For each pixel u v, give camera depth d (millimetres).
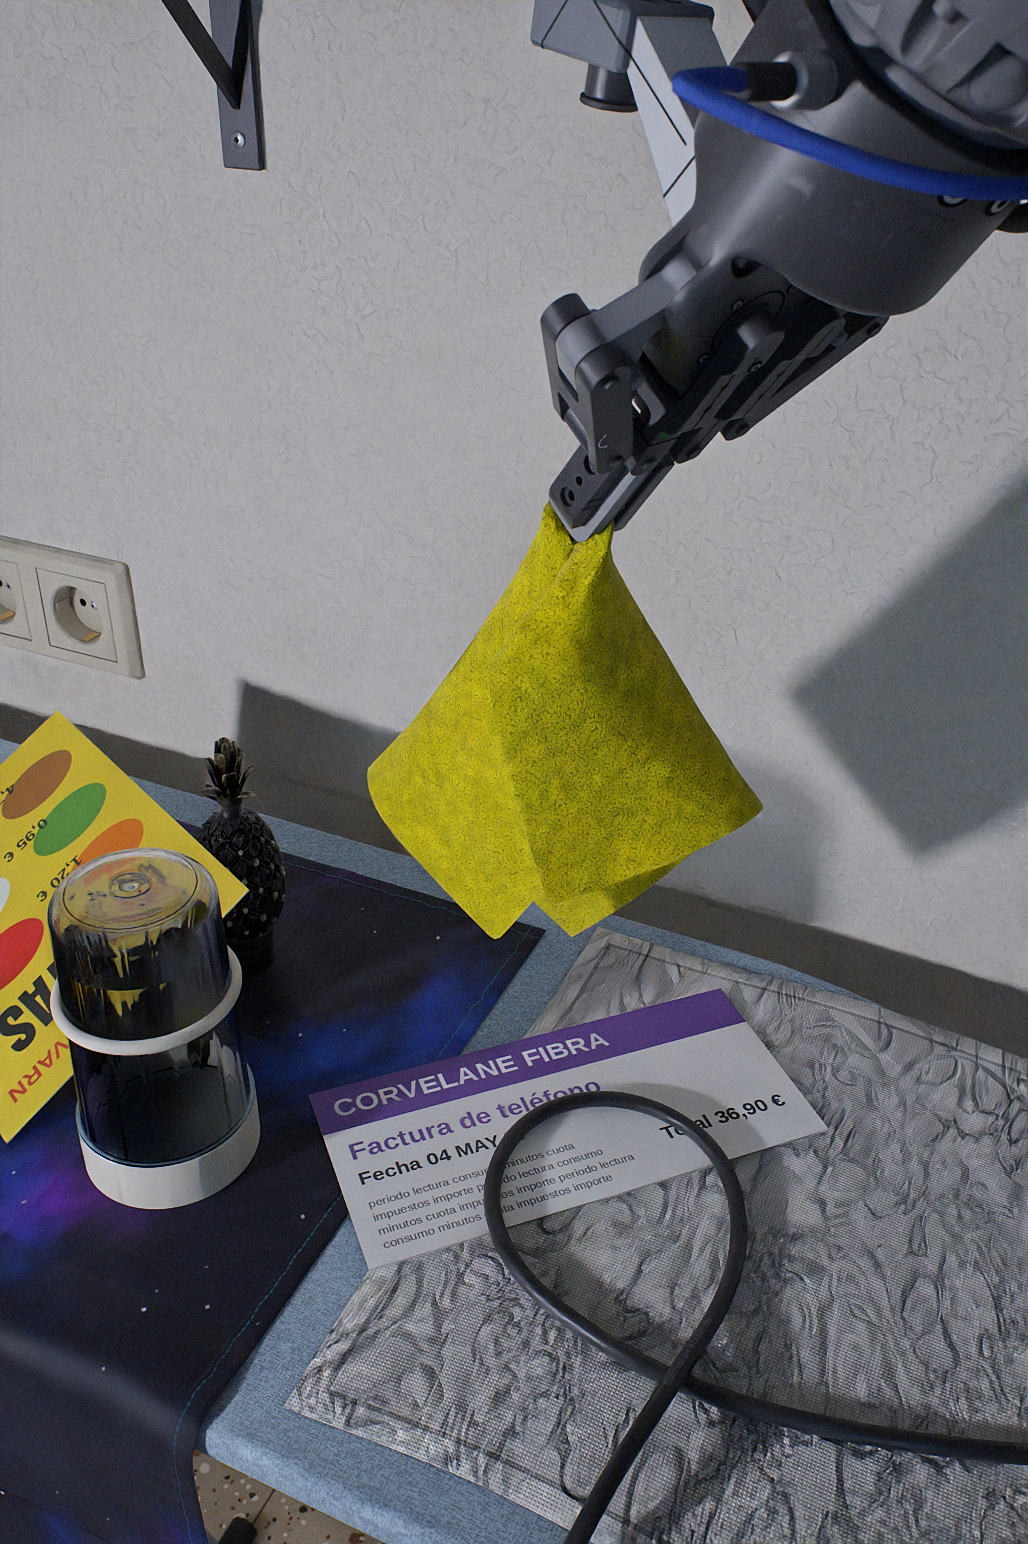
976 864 683
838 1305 512
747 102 272
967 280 555
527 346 650
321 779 849
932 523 609
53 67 686
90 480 810
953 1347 497
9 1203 546
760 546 649
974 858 682
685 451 402
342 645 789
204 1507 1316
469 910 510
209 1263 523
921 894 705
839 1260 530
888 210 294
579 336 328
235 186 675
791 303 352
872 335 398
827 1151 578
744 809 476
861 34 280
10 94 704
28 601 871
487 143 611
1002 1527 440
